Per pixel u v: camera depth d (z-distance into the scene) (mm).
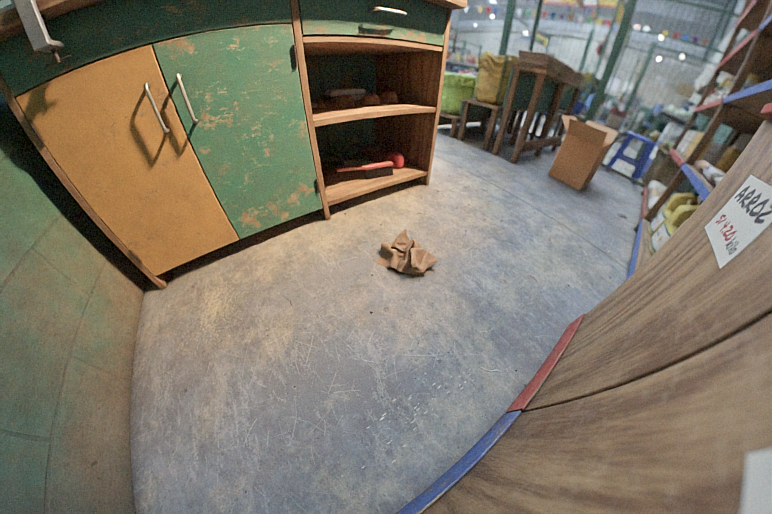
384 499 296
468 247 808
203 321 555
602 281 676
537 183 1272
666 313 174
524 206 1046
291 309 607
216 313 579
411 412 421
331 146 1238
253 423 382
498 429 347
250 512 255
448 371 487
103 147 320
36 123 187
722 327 85
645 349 172
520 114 1662
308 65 875
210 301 608
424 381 471
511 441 276
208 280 669
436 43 655
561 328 552
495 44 8000
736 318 75
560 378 332
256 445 350
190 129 439
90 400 249
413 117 1005
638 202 1230
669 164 1187
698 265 157
